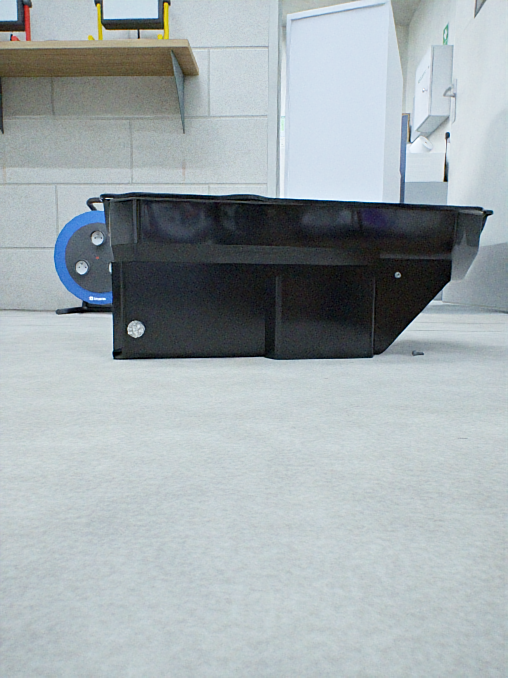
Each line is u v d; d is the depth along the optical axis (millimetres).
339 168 1577
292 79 1601
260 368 555
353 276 646
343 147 1566
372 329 638
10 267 1639
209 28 1528
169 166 1579
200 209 596
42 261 1632
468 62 2218
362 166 1552
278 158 1594
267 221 612
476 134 2101
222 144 1564
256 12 1516
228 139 1561
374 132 1529
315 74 1574
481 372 542
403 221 646
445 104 3327
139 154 1579
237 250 613
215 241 606
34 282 1641
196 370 538
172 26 1532
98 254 1451
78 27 1546
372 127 1530
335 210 626
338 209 627
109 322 1191
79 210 1608
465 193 2227
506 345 797
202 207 596
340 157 1573
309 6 4192
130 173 1587
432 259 666
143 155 1579
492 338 904
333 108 1565
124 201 594
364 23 1508
